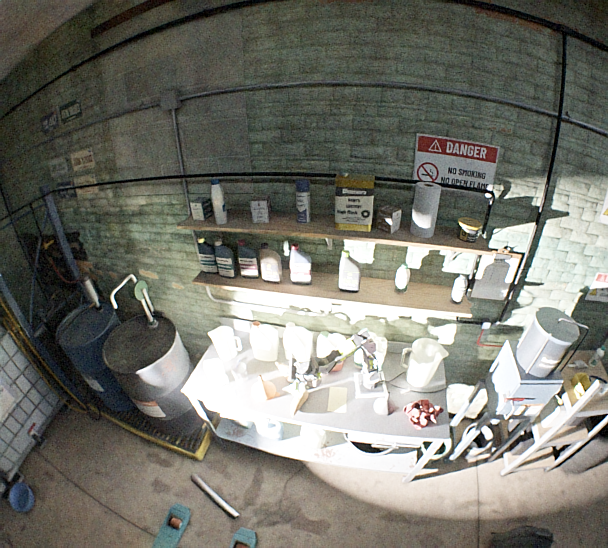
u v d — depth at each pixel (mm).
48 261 2425
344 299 1472
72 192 1790
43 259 2441
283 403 1570
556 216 1160
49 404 1963
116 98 1315
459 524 1434
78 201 1832
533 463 1596
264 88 1186
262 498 1748
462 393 2025
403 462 1776
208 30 1047
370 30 945
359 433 1435
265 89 1190
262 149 1365
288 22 982
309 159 1343
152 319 1904
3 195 1988
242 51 1097
